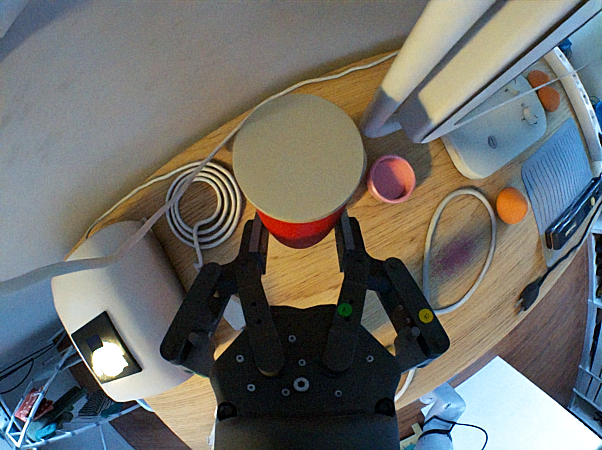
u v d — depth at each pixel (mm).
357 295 111
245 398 83
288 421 59
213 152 256
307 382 86
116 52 97
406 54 72
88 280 189
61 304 190
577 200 257
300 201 94
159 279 240
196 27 122
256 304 111
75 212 229
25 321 369
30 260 210
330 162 93
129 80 129
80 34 63
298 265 278
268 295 280
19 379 562
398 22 213
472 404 898
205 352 102
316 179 93
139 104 162
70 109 107
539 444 369
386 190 267
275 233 139
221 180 272
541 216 271
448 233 275
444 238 276
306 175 93
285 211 94
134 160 237
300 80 280
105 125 153
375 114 130
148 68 132
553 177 267
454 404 441
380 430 60
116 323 193
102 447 887
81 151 155
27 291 265
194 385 289
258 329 100
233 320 268
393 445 59
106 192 251
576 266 1051
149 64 129
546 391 1126
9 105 52
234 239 276
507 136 243
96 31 70
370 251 277
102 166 200
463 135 244
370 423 60
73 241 288
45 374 519
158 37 110
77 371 1106
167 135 238
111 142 179
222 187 268
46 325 625
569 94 249
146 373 196
